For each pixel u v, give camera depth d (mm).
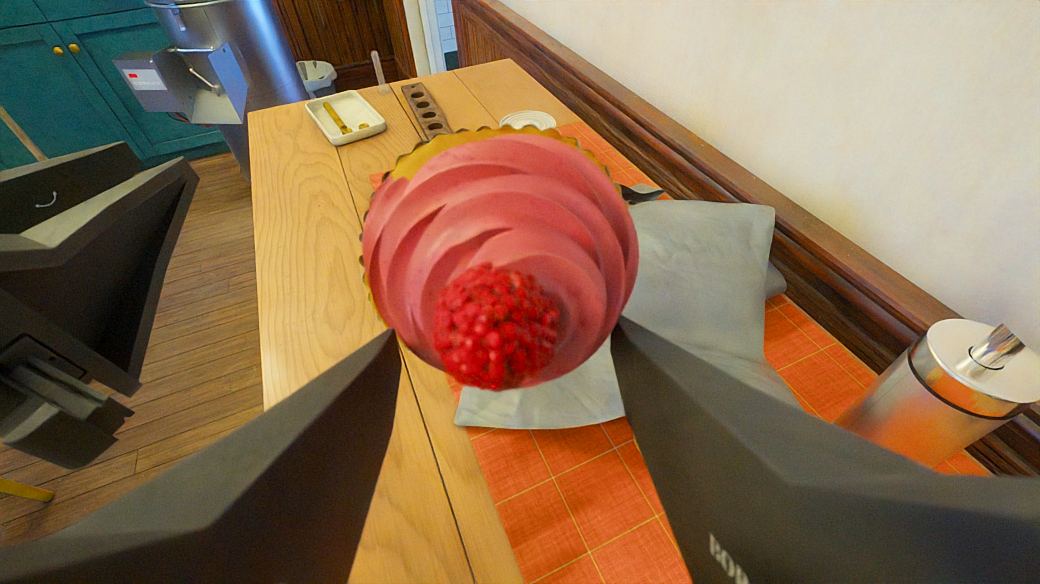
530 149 86
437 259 76
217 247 1962
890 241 469
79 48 1970
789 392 373
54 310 141
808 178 531
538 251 72
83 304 148
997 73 354
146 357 1572
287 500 60
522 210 78
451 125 809
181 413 1419
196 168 2412
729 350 454
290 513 60
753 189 583
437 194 85
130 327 154
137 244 162
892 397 300
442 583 332
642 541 345
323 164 735
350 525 76
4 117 1642
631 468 383
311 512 65
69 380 112
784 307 496
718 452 61
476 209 77
